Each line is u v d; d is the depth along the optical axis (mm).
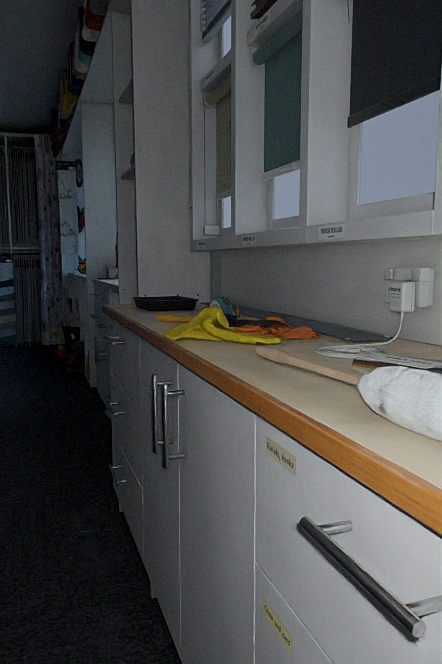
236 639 867
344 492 545
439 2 970
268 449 715
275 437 694
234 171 1686
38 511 2182
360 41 1194
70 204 5958
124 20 2631
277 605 712
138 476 1628
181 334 1140
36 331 6418
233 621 877
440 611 422
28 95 5011
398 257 1167
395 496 435
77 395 4061
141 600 1609
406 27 1053
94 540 1954
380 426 549
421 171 1062
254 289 1911
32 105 5330
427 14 999
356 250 1313
